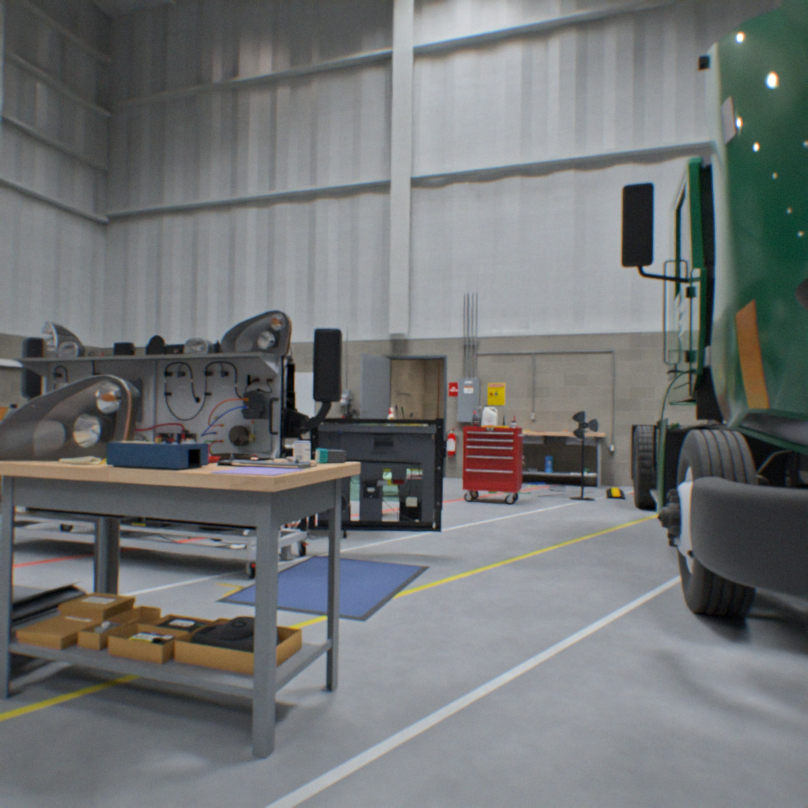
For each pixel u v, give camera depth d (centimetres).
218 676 191.6
